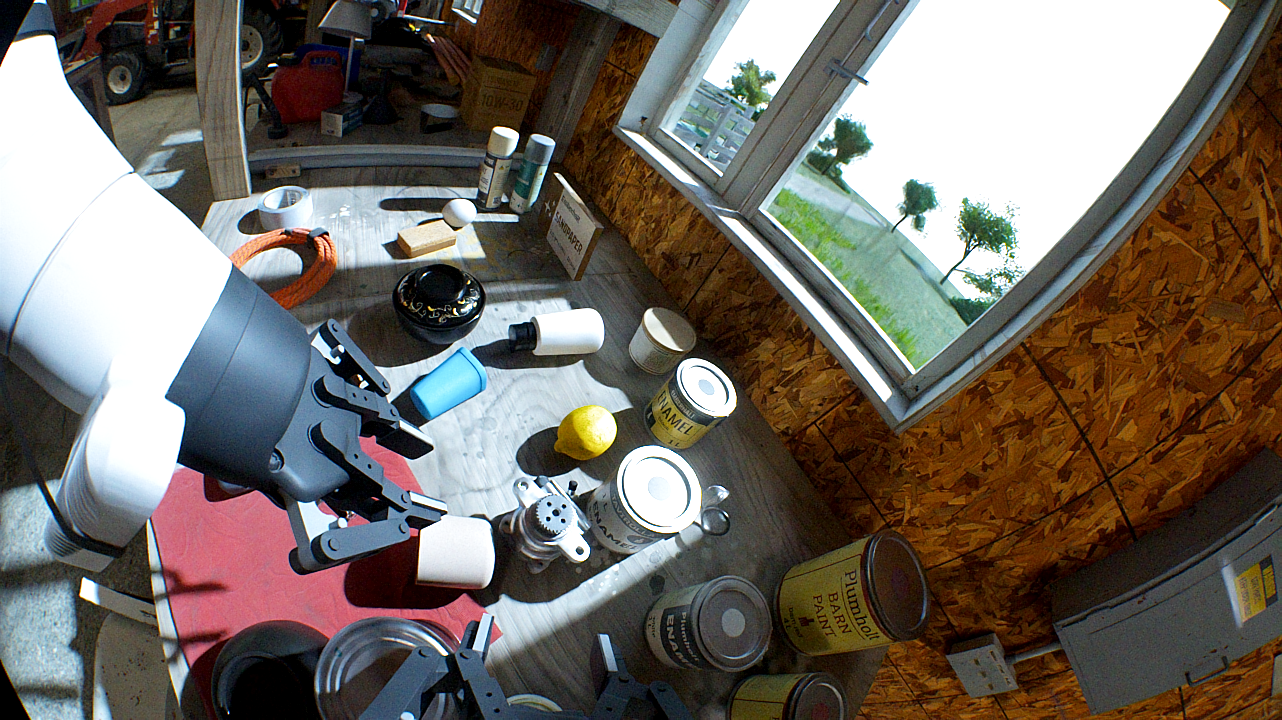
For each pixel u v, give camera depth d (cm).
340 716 10.5
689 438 58.5
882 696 63.6
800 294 69.5
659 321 68.8
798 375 71.8
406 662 9.9
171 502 17.8
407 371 46.6
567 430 48.3
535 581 38.4
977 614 47.4
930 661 54.5
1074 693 28.2
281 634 16.3
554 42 109.3
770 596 51.0
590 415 49.8
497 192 77.0
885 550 42.6
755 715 31.8
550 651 33.6
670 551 49.3
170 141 108.5
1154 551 20.7
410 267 58.1
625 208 99.0
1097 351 31.4
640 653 37.7
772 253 77.7
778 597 50.1
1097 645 22.7
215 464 6.6
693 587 38.6
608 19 80.6
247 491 25.2
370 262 53.9
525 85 102.7
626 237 101.1
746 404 79.2
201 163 122.8
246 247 38.0
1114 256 27.1
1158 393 23.8
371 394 16.2
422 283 46.9
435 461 41.4
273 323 8.6
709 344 87.3
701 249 83.2
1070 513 35.3
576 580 40.8
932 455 54.0
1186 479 19.3
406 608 29.0
